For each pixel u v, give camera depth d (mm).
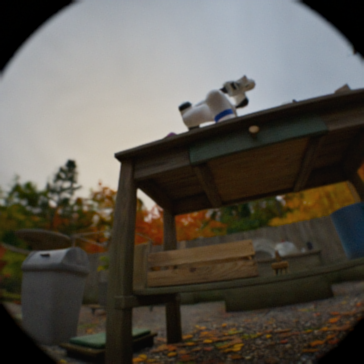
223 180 898
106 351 502
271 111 681
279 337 759
